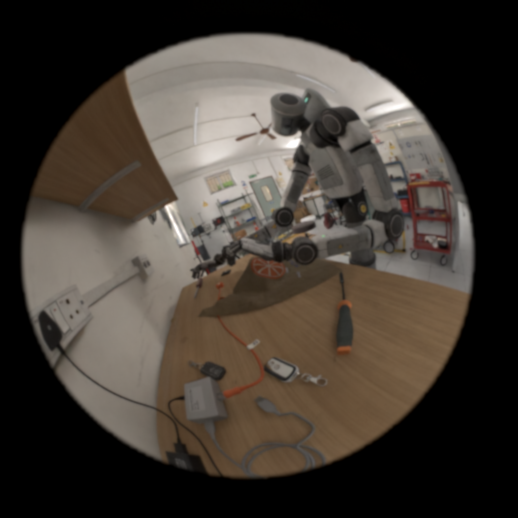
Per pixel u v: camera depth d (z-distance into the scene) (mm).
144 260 454
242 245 377
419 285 128
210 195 3913
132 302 309
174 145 1965
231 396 135
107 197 236
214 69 478
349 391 83
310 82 808
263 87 889
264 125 2376
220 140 2537
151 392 149
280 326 270
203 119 1574
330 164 363
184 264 1351
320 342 189
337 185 400
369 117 1545
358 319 185
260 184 4345
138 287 382
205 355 257
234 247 401
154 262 626
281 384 145
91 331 114
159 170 302
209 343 294
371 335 140
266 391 141
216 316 402
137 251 482
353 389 82
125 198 315
